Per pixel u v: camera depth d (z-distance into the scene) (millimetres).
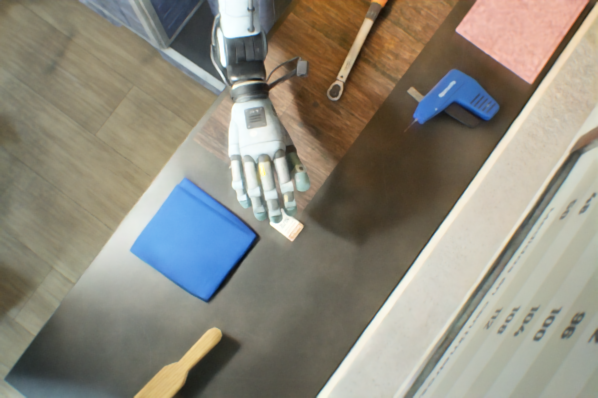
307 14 1502
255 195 1327
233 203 1455
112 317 1426
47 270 2331
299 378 1413
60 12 2439
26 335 2305
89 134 2387
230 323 1425
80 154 2378
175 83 2408
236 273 1438
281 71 1487
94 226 2349
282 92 1482
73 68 2414
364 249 1444
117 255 1441
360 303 1431
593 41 1362
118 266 1439
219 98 1481
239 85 1360
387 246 1445
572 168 669
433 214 1453
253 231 1448
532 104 1385
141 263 1440
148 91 2405
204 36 2239
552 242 563
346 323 1426
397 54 1492
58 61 2417
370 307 1430
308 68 1488
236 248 1432
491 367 492
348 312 1429
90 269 1438
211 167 1463
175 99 2402
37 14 2438
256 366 1415
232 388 1410
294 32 1497
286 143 1350
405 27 1499
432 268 1309
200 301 1431
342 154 1466
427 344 1293
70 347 1419
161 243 1424
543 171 1331
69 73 2412
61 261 2335
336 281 1436
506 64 1487
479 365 522
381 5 1484
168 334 1423
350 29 1498
